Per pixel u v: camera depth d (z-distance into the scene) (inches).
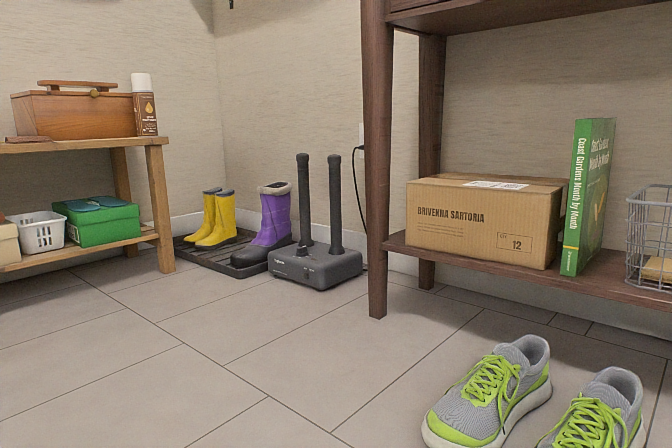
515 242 33.00
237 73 69.70
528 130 41.64
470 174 41.76
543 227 31.50
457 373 33.04
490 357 28.20
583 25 37.08
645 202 27.02
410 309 44.27
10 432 27.86
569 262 30.73
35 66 54.25
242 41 67.41
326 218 62.25
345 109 56.21
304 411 29.16
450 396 27.08
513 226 32.86
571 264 30.66
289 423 28.04
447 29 39.58
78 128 49.53
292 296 48.30
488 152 44.65
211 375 33.59
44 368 35.15
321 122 59.45
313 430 27.36
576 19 37.34
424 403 29.67
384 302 42.39
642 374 32.38
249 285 51.86
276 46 62.58
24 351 37.90
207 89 72.35
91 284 53.49
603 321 39.83
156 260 62.27
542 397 28.98
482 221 34.31
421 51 43.69
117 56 61.23
